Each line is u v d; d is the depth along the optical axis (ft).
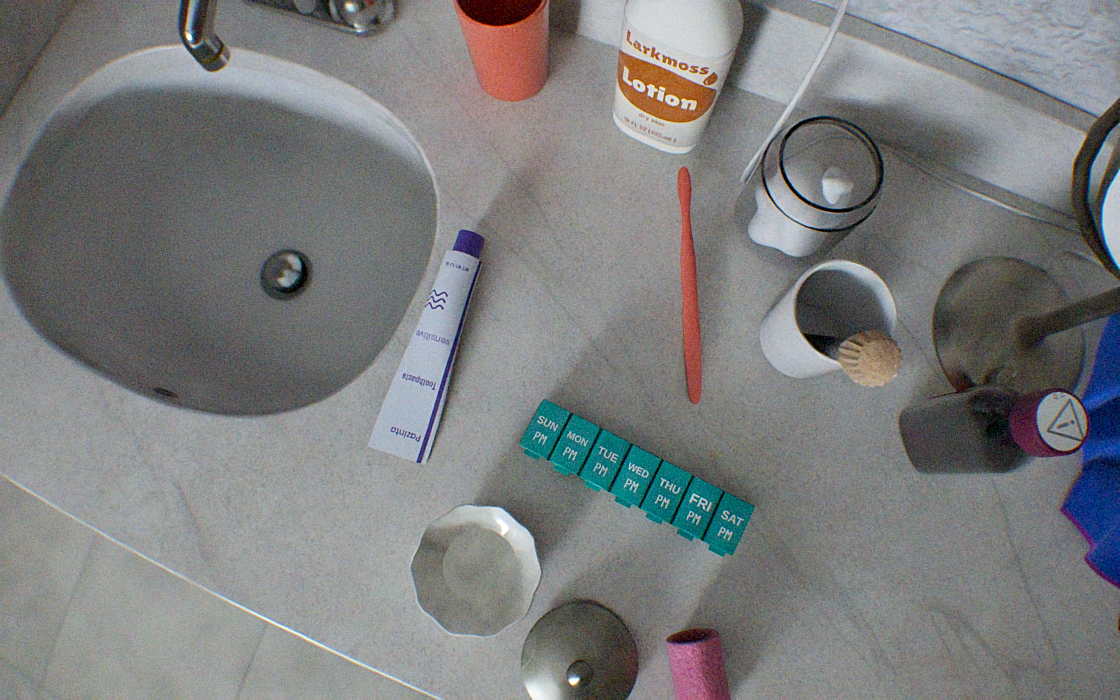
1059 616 1.430
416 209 2.207
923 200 1.670
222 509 1.495
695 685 1.303
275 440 1.532
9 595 4.086
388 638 1.432
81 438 1.531
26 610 4.066
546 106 1.731
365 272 2.222
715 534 1.401
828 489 1.505
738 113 1.726
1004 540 1.473
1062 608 1.434
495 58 1.530
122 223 2.139
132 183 2.132
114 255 2.124
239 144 2.259
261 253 2.246
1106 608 1.430
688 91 1.410
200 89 2.022
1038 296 1.545
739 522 1.407
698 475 1.513
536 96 1.738
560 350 1.581
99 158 1.988
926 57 1.397
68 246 1.953
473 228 1.653
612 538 1.482
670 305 1.606
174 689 3.972
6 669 3.962
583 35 1.773
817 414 1.545
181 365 2.078
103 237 2.082
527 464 1.520
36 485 1.503
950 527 1.482
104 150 1.992
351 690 3.991
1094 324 1.594
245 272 2.229
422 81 1.750
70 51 1.794
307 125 2.137
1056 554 1.464
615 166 1.691
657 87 1.441
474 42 1.498
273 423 1.542
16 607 4.068
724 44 1.267
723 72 1.361
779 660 1.420
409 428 1.525
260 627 4.074
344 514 1.494
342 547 1.477
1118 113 0.861
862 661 1.416
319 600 1.450
